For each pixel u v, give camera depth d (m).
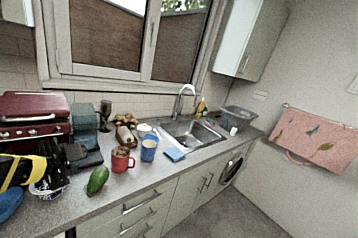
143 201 0.640
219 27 1.293
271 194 1.595
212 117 1.660
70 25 0.725
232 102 1.871
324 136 1.176
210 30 1.311
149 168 0.687
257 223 1.528
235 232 1.385
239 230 1.412
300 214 1.409
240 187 1.873
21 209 0.418
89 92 0.846
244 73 1.311
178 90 1.290
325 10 1.181
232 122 1.309
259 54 1.335
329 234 1.261
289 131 1.353
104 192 0.524
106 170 0.529
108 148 0.749
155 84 1.189
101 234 0.605
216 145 1.058
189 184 0.978
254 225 1.498
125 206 0.600
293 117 1.322
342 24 1.118
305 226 1.386
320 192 1.286
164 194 0.809
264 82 1.566
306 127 1.258
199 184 1.105
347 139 1.082
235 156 1.465
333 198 1.226
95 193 0.513
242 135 1.364
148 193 0.698
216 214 1.511
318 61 1.234
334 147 1.137
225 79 1.716
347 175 1.156
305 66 1.300
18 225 0.384
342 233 1.201
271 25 1.241
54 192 0.434
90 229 0.549
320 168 1.274
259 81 1.604
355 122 1.104
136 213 0.709
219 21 1.261
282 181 1.505
